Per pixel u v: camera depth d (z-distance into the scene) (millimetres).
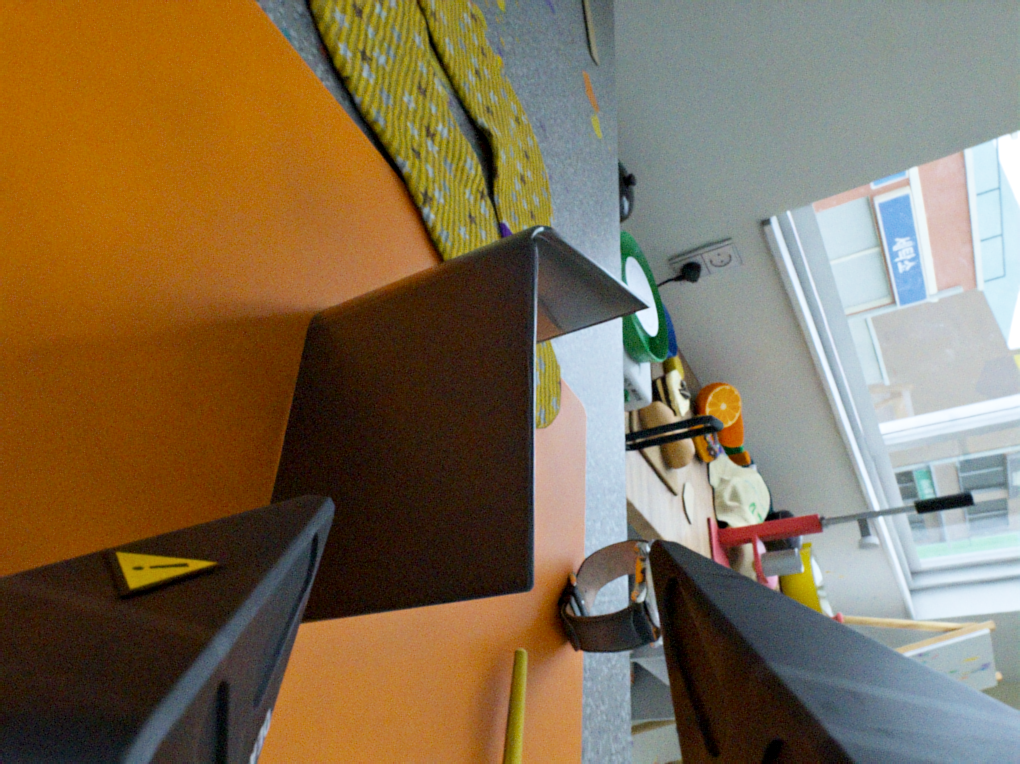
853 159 1161
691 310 1469
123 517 168
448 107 397
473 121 423
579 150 608
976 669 2179
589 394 476
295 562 77
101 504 164
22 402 155
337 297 261
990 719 61
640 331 1067
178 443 186
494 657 289
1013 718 62
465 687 267
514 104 480
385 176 312
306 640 207
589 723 355
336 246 268
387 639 237
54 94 181
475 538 164
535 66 560
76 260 174
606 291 276
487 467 172
